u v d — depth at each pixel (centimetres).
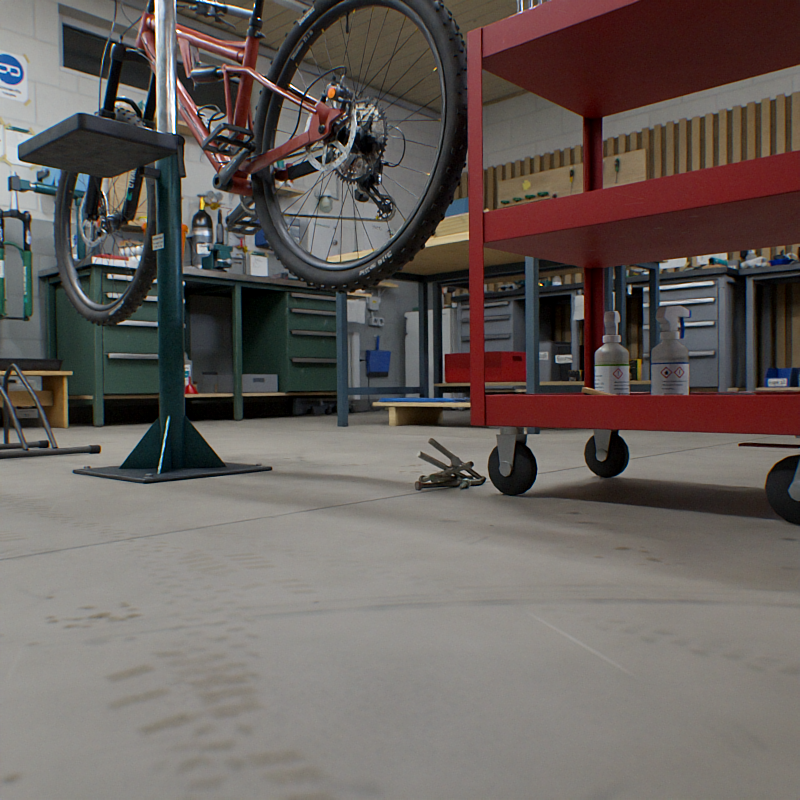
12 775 40.9
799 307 518.2
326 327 538.9
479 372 142.4
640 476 170.5
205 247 522.9
